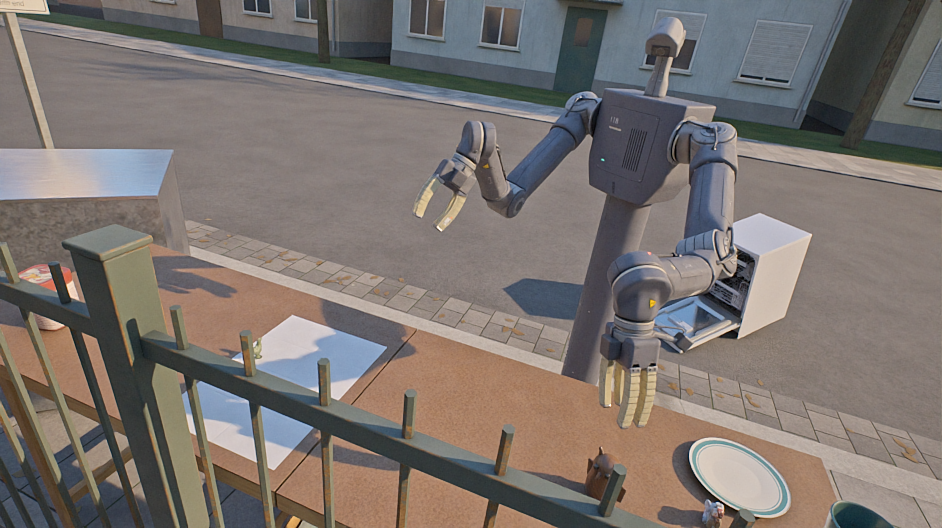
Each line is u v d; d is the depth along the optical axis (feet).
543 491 1.591
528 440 3.272
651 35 4.240
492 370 3.896
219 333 3.930
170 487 2.455
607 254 5.314
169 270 4.717
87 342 3.657
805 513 2.990
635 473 3.122
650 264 2.431
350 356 3.853
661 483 3.073
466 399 3.562
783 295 9.276
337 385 3.541
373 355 3.897
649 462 3.217
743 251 8.577
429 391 3.594
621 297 2.438
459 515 2.716
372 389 3.545
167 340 2.060
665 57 4.440
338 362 3.772
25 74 7.954
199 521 2.736
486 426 3.343
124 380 2.129
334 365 3.735
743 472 3.210
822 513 3.005
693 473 3.175
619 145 4.782
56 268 2.131
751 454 3.329
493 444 3.206
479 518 2.713
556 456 3.175
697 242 3.242
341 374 3.652
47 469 4.108
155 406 2.232
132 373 2.082
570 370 6.137
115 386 2.180
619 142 4.776
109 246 1.851
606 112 4.892
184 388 3.346
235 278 4.721
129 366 2.064
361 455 3.008
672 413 3.676
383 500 2.747
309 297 4.563
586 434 3.381
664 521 2.829
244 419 3.159
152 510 2.587
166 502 2.482
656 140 4.488
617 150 4.812
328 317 4.304
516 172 4.906
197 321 4.040
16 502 3.636
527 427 3.378
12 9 7.565
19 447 3.206
